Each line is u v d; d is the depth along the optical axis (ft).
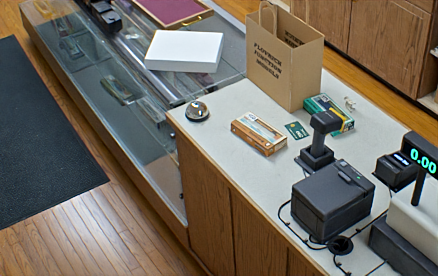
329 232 5.318
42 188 9.601
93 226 9.061
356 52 12.455
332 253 5.309
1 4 14.695
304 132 6.642
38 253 8.496
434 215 4.844
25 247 8.558
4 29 13.691
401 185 6.020
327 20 12.846
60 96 11.694
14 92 11.685
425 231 4.773
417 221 4.819
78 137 10.729
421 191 4.830
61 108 11.390
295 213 5.538
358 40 12.264
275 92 6.991
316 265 5.189
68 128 10.901
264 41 6.780
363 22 11.939
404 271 5.040
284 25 7.178
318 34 6.700
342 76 12.657
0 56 12.716
